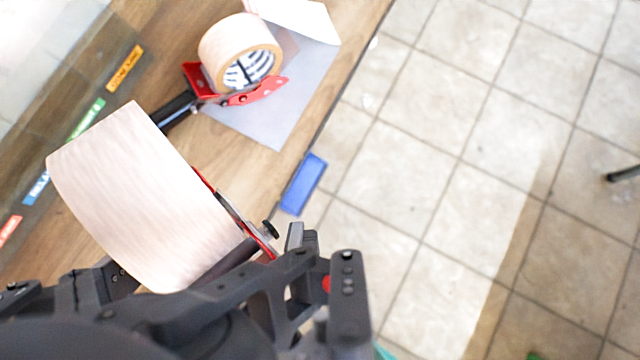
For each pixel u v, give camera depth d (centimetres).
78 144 17.6
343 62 60.5
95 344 6.6
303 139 57.2
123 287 17.2
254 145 56.8
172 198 16.8
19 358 5.9
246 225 23.0
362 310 10.4
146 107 58.0
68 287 12.9
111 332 7.0
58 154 17.6
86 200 15.9
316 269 14.3
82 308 10.8
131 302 12.6
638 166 143.3
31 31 46.0
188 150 56.5
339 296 11.3
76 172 16.4
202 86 50.9
